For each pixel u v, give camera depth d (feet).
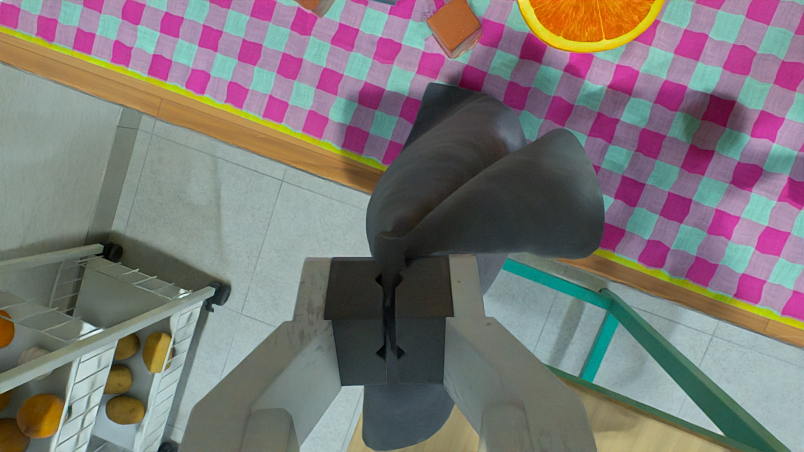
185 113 1.268
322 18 1.204
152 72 1.266
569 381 1.594
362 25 1.194
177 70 1.257
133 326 3.241
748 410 4.021
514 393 0.260
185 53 1.251
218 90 1.249
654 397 4.098
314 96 1.222
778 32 1.091
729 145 1.122
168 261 4.497
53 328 3.226
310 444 4.489
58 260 3.880
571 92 1.150
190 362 4.558
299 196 4.303
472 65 1.172
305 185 4.288
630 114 1.141
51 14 1.284
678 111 1.128
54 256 3.828
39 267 3.919
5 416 3.323
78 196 4.048
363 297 0.313
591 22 1.017
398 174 0.574
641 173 1.149
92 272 4.245
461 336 0.289
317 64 1.215
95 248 4.232
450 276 0.325
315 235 4.316
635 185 1.153
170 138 4.394
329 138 1.227
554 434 0.241
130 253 4.534
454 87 1.165
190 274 4.483
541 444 0.238
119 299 4.238
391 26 1.186
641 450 1.550
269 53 1.226
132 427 4.328
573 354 4.145
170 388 4.254
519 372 0.267
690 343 4.028
